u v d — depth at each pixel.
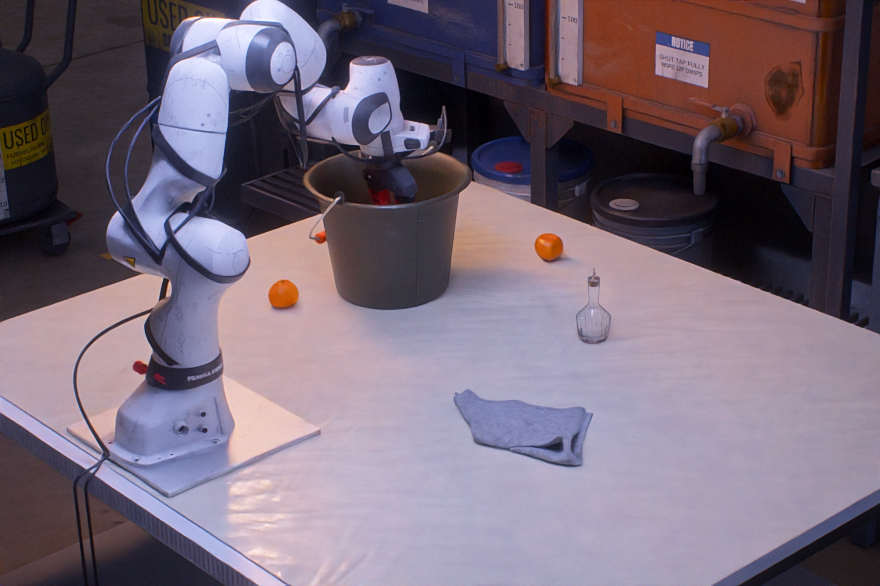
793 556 2.889
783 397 3.264
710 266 5.145
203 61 2.993
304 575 2.790
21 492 4.545
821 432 3.147
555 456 3.072
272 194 4.951
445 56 4.694
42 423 3.249
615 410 3.235
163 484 3.023
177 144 2.978
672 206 4.551
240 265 2.994
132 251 3.034
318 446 3.145
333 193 3.713
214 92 2.981
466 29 4.617
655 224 4.470
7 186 5.645
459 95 5.759
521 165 4.810
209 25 3.057
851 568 4.157
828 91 3.918
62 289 5.629
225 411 3.149
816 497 2.957
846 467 3.040
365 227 3.533
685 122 4.188
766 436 3.140
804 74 3.918
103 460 3.084
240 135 5.435
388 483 3.029
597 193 4.625
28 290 5.629
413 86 5.585
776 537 2.854
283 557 2.836
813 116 3.940
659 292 3.672
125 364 3.442
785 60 3.943
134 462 3.073
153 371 3.094
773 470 3.037
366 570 2.798
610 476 3.032
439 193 3.729
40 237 5.821
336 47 4.987
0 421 3.309
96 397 3.326
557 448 3.098
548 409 3.235
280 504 2.977
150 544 3.884
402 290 3.603
